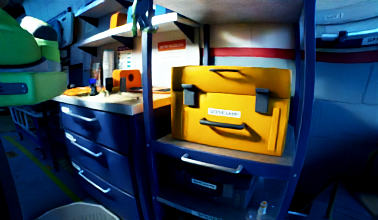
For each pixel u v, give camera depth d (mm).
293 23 862
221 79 645
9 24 314
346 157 855
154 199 820
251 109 614
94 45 1618
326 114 884
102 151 939
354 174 849
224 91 648
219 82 650
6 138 2523
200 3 714
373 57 732
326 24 782
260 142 618
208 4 725
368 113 775
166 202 785
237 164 581
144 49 679
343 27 761
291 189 499
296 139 1003
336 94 836
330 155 900
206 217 690
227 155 631
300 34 878
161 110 992
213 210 712
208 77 666
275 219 610
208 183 757
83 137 1050
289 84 538
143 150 833
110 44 1603
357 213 881
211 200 766
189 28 1124
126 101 826
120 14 1191
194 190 764
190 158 667
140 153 816
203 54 1204
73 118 1066
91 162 1046
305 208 909
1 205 566
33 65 359
